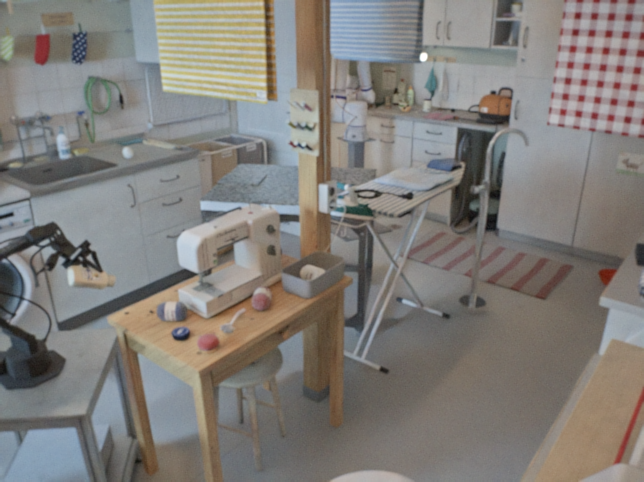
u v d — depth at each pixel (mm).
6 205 2649
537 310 3365
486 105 4408
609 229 3824
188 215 3572
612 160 3668
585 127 1254
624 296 1671
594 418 1240
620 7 1130
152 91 3798
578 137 3762
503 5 4174
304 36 1961
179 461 2237
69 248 1747
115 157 3320
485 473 2171
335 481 1329
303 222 2265
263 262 2030
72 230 2951
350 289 3635
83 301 3111
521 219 4219
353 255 4138
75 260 1770
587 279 3750
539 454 1337
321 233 2262
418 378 2750
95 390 1679
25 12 3012
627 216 3719
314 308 2044
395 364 2861
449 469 2194
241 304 1962
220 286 1925
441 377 2756
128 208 3199
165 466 2211
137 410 2026
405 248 4233
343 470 2194
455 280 3749
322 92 2043
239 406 2392
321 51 1980
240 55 1594
